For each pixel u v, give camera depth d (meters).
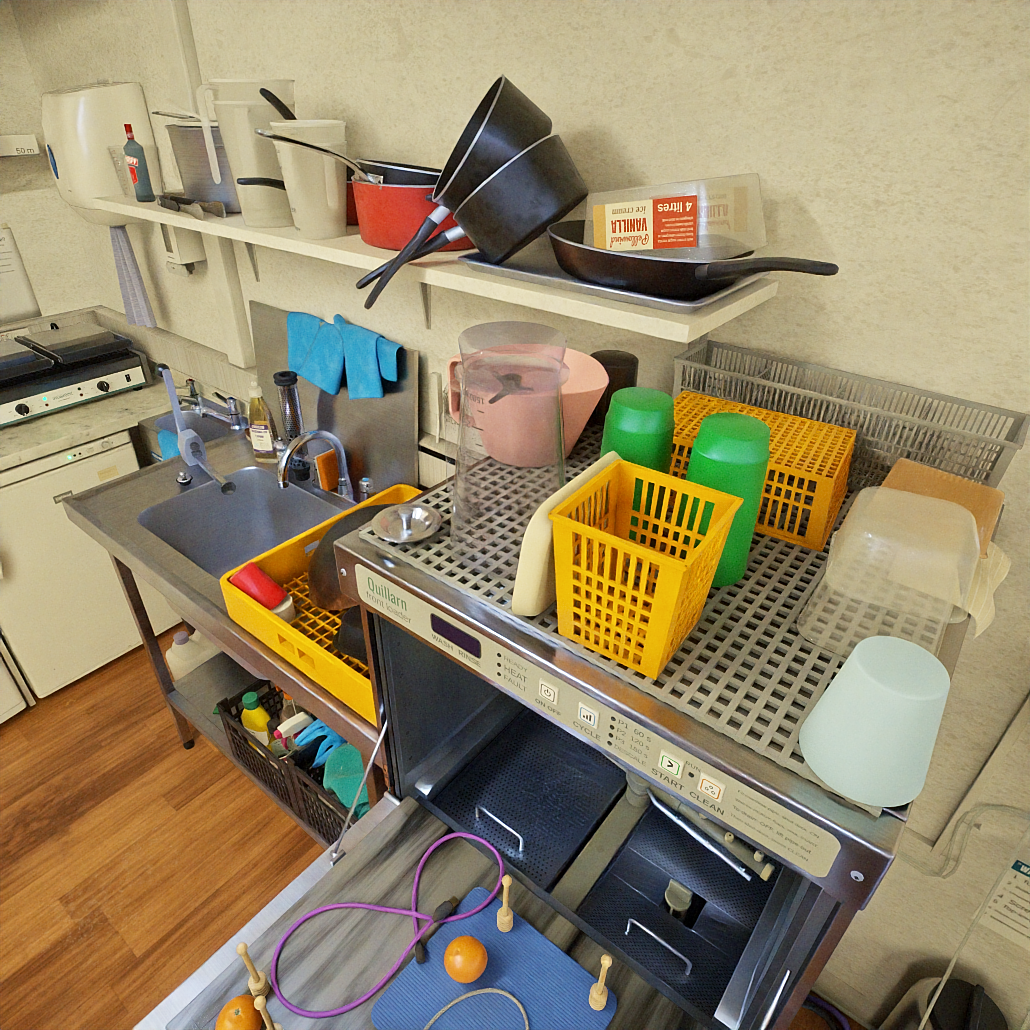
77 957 1.620
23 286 2.283
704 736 0.541
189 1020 0.759
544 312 1.259
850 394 0.915
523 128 0.860
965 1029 1.153
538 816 1.076
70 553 2.150
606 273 0.834
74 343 2.142
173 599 1.461
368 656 0.885
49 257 2.316
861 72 0.813
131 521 1.645
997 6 0.714
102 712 2.260
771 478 0.899
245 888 1.775
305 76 1.382
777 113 0.887
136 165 1.459
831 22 0.810
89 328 2.245
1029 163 0.752
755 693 0.573
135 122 1.763
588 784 1.127
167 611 2.513
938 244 0.838
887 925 1.366
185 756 2.120
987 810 1.120
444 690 1.005
